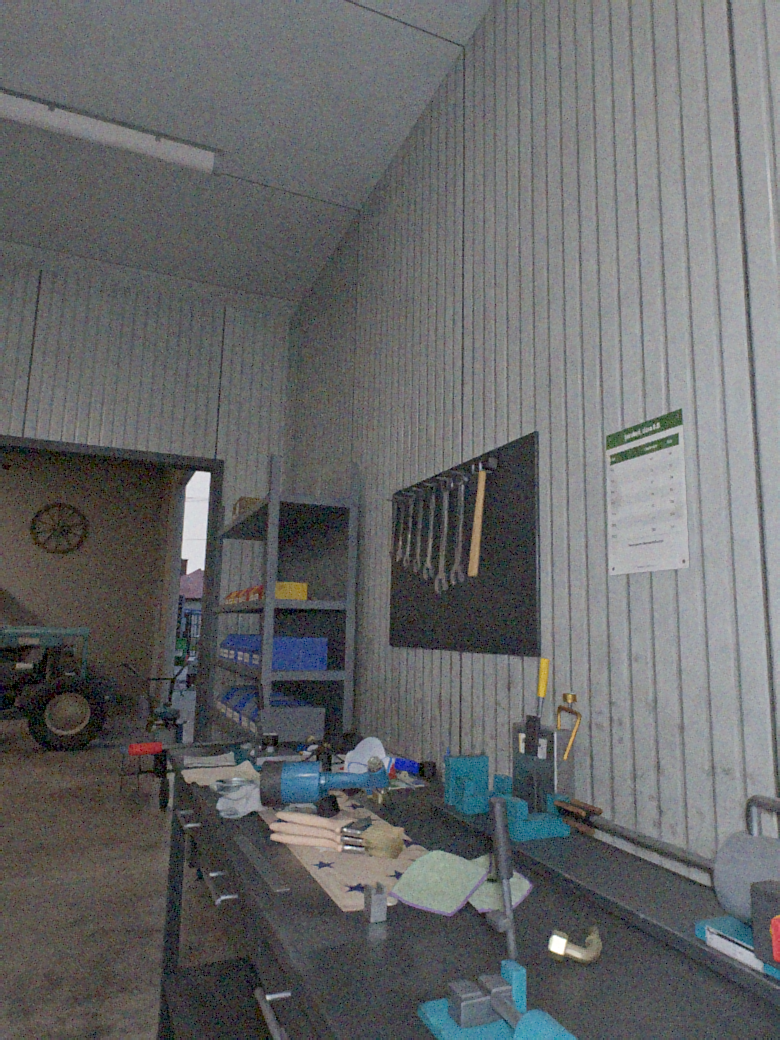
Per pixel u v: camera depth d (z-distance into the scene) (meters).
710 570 1.196
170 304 4.050
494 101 2.064
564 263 1.667
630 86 1.495
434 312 2.337
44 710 6.978
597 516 1.481
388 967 0.826
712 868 0.934
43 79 2.466
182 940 2.842
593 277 1.560
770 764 1.062
